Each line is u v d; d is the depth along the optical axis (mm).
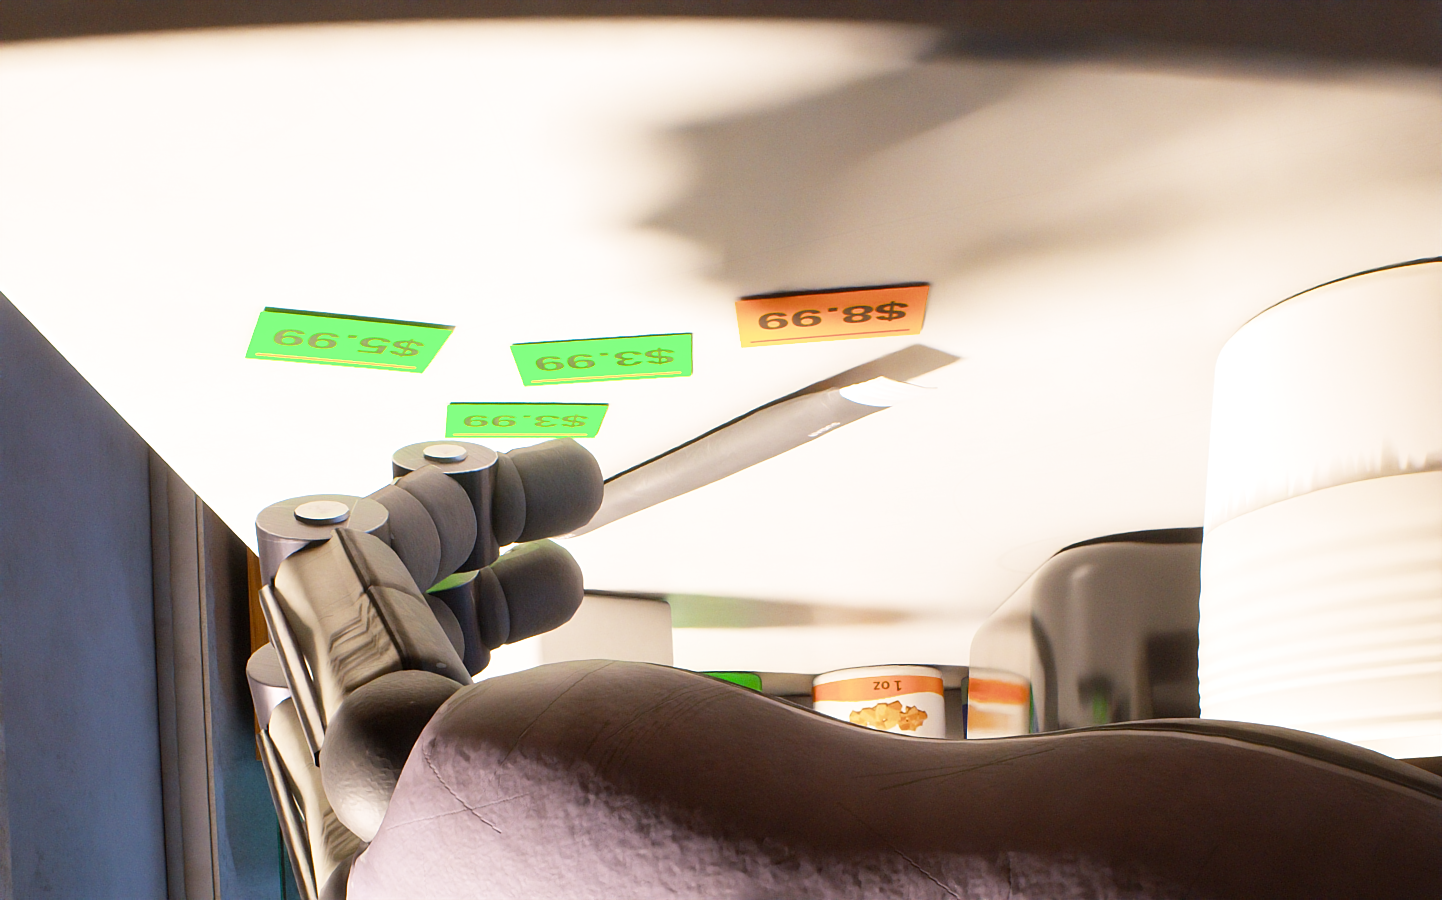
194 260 145
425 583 134
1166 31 114
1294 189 139
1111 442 234
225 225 138
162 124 117
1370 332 158
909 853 73
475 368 185
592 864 81
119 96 111
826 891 75
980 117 124
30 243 137
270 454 217
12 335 1655
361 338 170
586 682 87
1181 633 298
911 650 482
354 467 228
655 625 359
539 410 203
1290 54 116
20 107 111
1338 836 65
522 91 116
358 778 93
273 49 108
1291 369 166
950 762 77
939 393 205
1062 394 208
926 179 136
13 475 1656
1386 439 156
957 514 284
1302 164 133
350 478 234
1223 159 132
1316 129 126
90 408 1961
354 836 111
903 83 118
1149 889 66
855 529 294
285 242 143
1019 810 71
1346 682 159
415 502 132
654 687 85
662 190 137
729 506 269
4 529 1623
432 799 88
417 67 111
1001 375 198
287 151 124
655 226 145
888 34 112
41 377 1758
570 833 82
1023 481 259
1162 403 213
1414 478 154
